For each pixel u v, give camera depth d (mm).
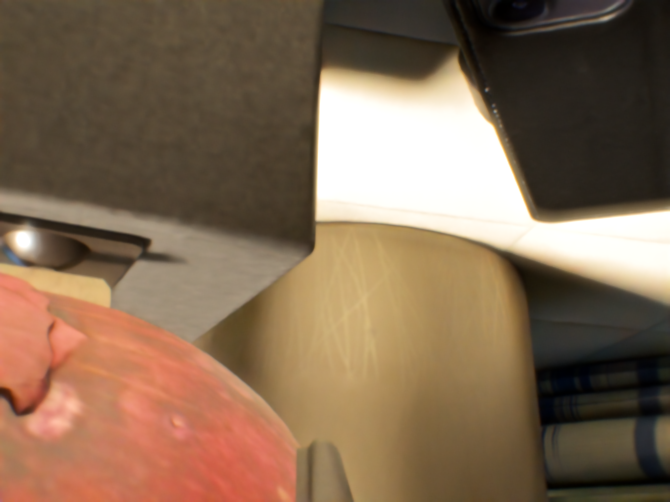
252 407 101
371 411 363
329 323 379
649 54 242
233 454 91
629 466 567
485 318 404
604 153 288
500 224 401
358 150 341
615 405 587
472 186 367
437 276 398
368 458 355
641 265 443
